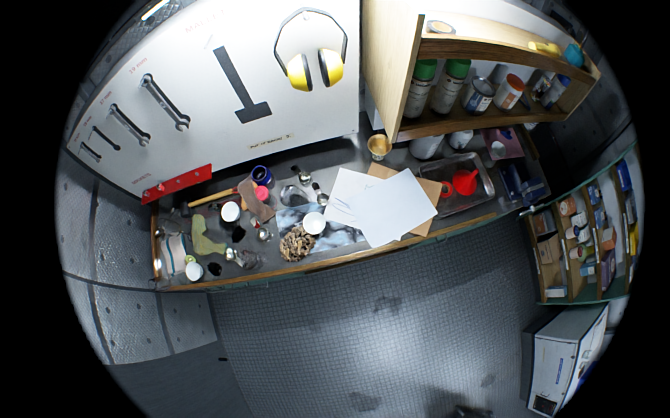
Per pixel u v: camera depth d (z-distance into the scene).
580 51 0.306
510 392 1.251
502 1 0.331
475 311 1.565
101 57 0.207
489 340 1.476
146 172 0.663
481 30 0.384
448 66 0.481
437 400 1.340
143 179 0.690
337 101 0.676
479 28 0.386
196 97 0.482
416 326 1.564
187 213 0.876
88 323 0.296
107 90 0.265
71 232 0.373
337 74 0.459
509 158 0.955
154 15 0.271
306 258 0.857
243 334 1.564
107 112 0.324
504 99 0.614
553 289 1.312
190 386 0.878
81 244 0.450
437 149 0.971
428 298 1.622
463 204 0.896
